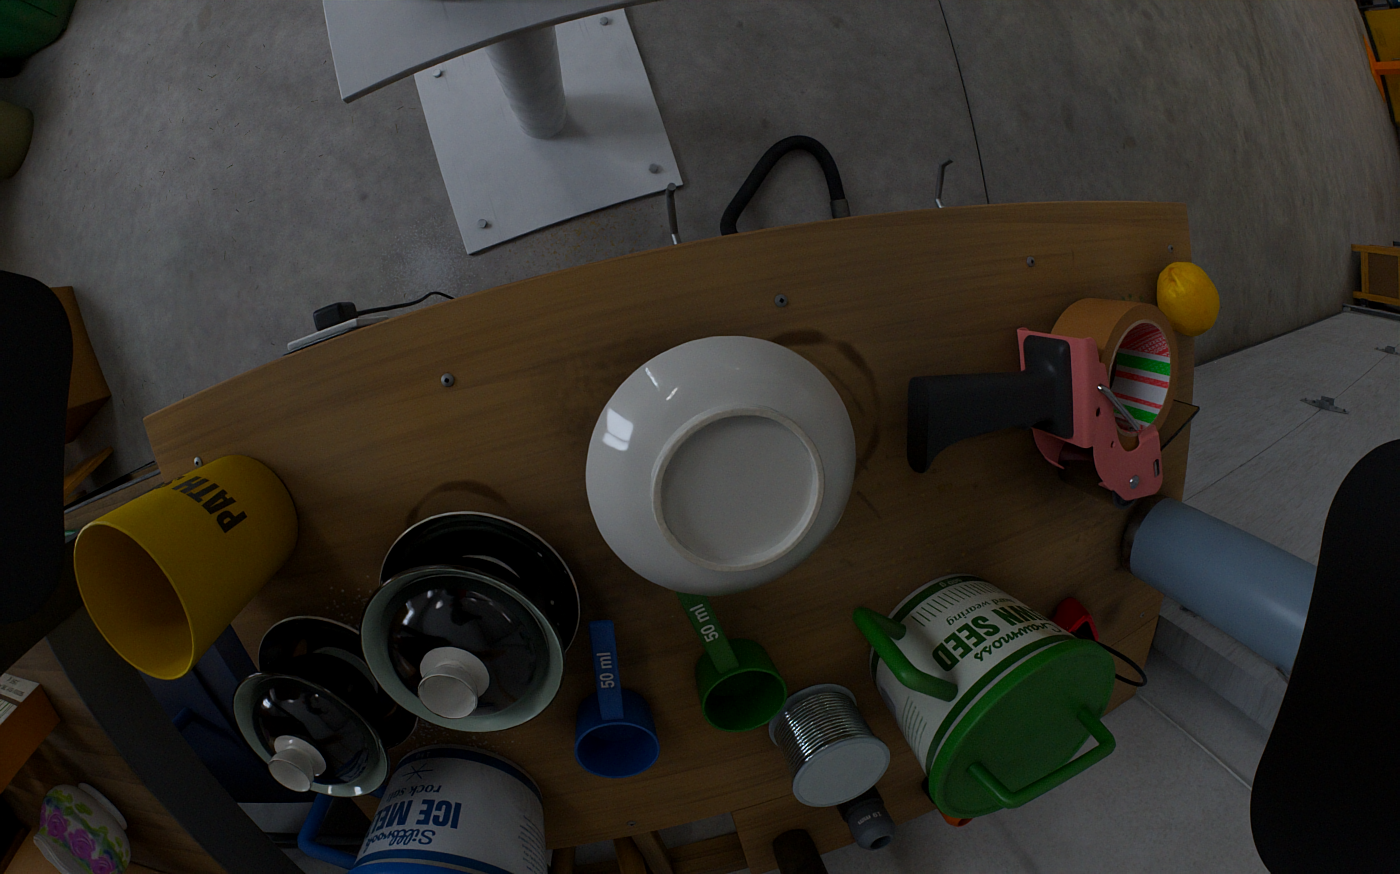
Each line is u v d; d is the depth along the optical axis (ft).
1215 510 2.282
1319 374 3.433
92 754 0.531
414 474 0.885
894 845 1.439
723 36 3.133
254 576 0.694
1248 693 1.176
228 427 0.787
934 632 1.004
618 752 1.075
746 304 0.910
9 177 1.827
